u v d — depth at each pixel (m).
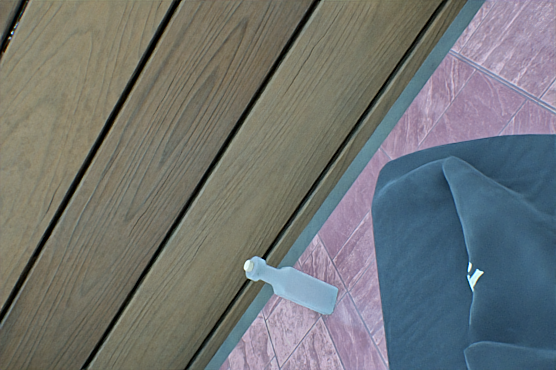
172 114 0.784
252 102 0.875
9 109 0.742
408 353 0.534
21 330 0.889
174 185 0.830
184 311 0.930
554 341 0.414
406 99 0.716
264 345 0.752
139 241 0.859
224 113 0.797
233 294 0.933
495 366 0.405
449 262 0.538
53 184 0.797
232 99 0.790
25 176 0.784
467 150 0.581
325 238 0.735
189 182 0.832
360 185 0.719
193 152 0.813
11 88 0.731
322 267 0.714
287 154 0.842
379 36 0.790
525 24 0.590
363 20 0.776
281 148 0.836
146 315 0.919
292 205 0.881
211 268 0.903
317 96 0.811
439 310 0.524
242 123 0.814
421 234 0.586
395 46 0.800
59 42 0.718
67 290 0.873
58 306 0.882
